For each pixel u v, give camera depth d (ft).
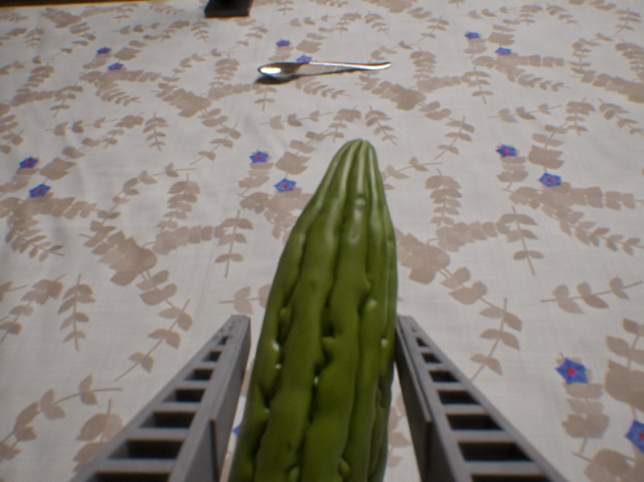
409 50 2.160
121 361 1.249
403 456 1.057
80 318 1.343
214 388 0.349
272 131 1.839
